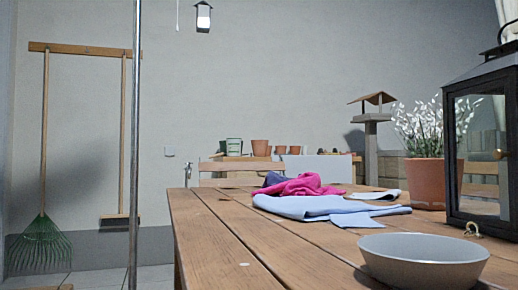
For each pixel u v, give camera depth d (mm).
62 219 2688
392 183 2800
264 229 547
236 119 3112
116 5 2880
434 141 761
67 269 2678
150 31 2945
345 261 384
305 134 3290
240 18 3172
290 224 588
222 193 1143
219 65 3095
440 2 3815
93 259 2732
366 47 3525
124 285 2397
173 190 1222
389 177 2843
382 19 3595
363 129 3466
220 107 3077
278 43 3262
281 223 597
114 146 2819
